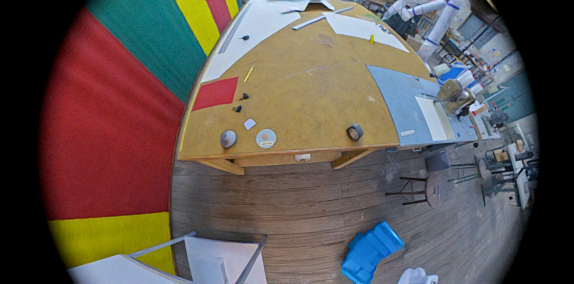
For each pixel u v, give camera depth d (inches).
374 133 21.56
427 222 40.04
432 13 96.83
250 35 34.12
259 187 50.62
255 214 47.40
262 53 29.61
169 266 32.41
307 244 43.12
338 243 42.46
